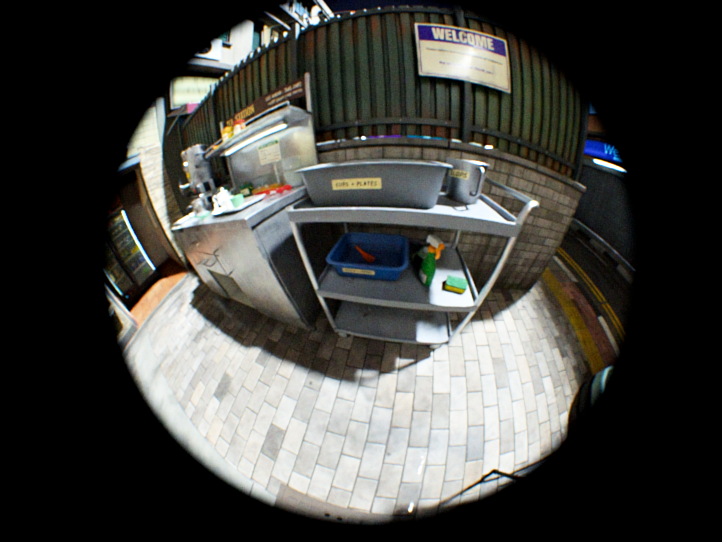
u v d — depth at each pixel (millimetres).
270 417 486
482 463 226
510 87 370
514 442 246
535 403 366
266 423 450
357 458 365
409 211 353
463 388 611
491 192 741
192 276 1470
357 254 845
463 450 324
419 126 720
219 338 835
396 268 596
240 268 621
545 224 714
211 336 830
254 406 513
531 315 871
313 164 806
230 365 686
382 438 454
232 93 567
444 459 310
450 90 520
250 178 912
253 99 643
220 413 394
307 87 501
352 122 743
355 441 442
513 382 537
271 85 579
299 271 750
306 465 301
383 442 435
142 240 1139
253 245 488
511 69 276
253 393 578
